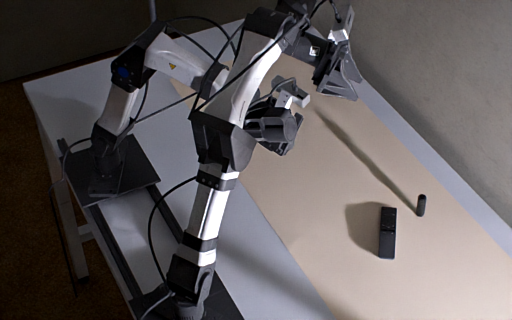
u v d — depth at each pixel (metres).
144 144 2.270
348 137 2.263
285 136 1.796
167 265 1.964
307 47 1.731
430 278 1.910
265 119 1.803
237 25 2.660
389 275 1.920
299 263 1.954
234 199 2.111
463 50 2.020
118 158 2.134
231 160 1.653
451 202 2.078
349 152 2.220
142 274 1.947
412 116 2.336
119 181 2.121
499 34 1.877
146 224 2.059
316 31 2.623
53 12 3.768
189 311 1.764
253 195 2.118
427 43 2.152
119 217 2.079
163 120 2.339
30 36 3.789
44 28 3.795
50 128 2.330
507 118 1.948
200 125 1.632
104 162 2.113
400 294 1.881
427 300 1.867
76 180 2.139
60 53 3.906
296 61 2.514
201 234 1.709
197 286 1.729
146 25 4.017
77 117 2.360
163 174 2.184
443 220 2.036
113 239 1.999
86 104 2.400
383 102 2.365
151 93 2.427
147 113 2.363
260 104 1.818
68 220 2.806
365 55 2.470
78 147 2.270
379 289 1.893
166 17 4.039
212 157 1.682
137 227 2.053
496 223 2.025
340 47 1.781
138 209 2.096
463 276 1.912
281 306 1.868
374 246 1.984
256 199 2.107
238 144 1.639
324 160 2.201
